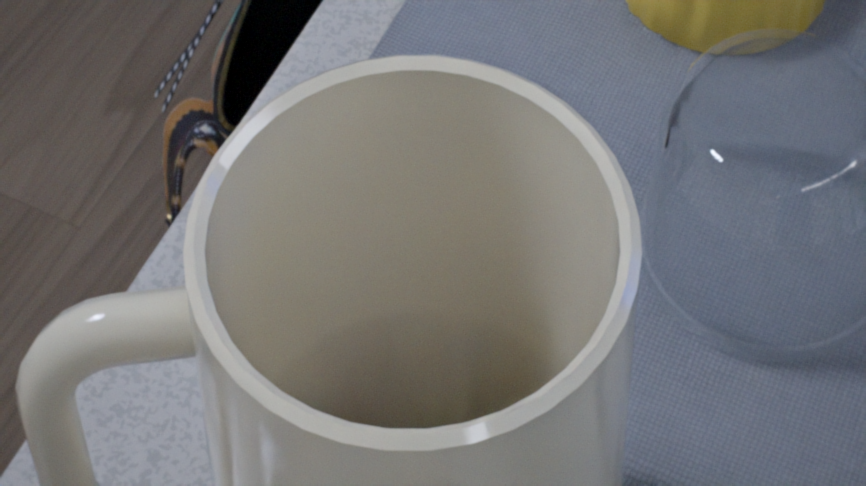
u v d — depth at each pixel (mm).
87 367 335
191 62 1877
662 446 413
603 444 328
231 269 351
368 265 385
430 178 371
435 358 403
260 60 1668
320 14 511
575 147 345
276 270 369
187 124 1561
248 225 353
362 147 364
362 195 372
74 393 346
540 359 389
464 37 495
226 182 339
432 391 408
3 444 1589
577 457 319
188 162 1791
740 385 423
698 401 421
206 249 329
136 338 332
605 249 344
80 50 1889
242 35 1605
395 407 411
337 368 398
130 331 332
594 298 357
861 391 422
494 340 395
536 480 314
